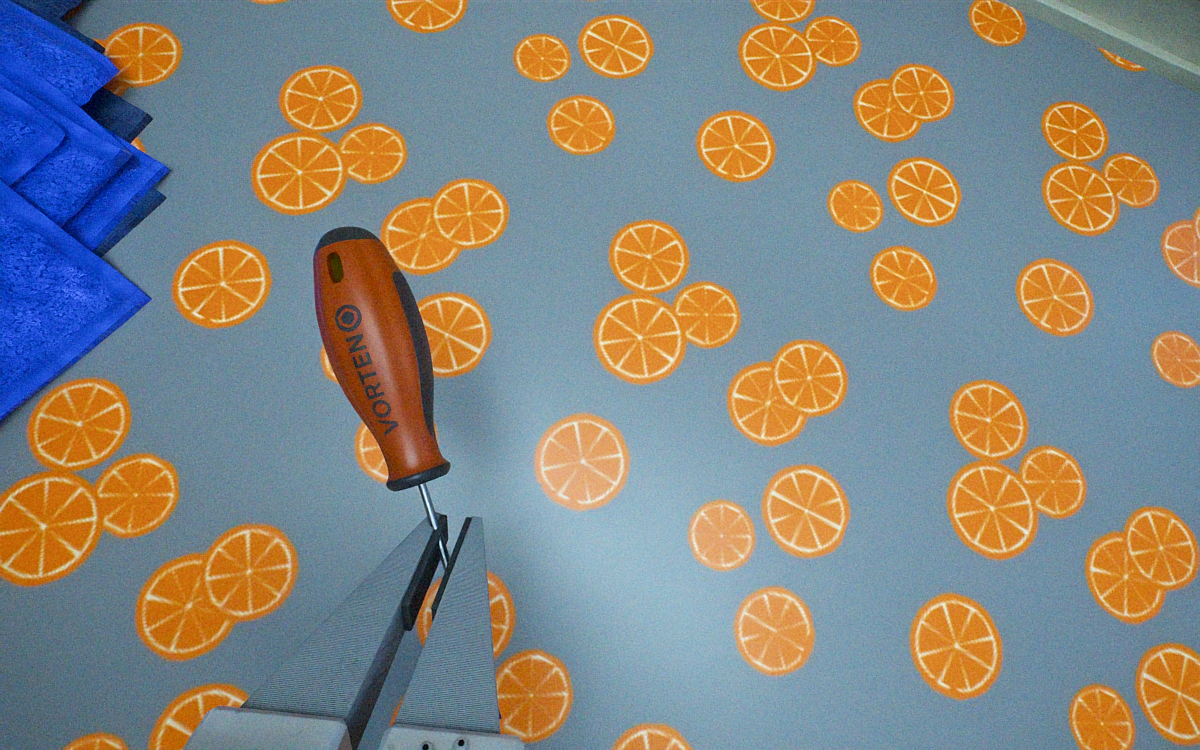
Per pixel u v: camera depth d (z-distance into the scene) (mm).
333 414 253
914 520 265
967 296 295
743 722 238
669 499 257
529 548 247
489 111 296
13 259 232
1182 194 322
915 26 334
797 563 256
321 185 278
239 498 242
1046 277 301
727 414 269
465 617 133
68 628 225
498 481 253
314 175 279
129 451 242
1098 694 253
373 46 299
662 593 248
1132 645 260
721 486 261
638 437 263
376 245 156
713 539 255
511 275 276
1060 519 271
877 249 297
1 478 236
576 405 264
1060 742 247
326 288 149
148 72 285
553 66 306
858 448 271
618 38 314
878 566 258
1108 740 249
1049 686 252
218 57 290
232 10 297
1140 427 286
